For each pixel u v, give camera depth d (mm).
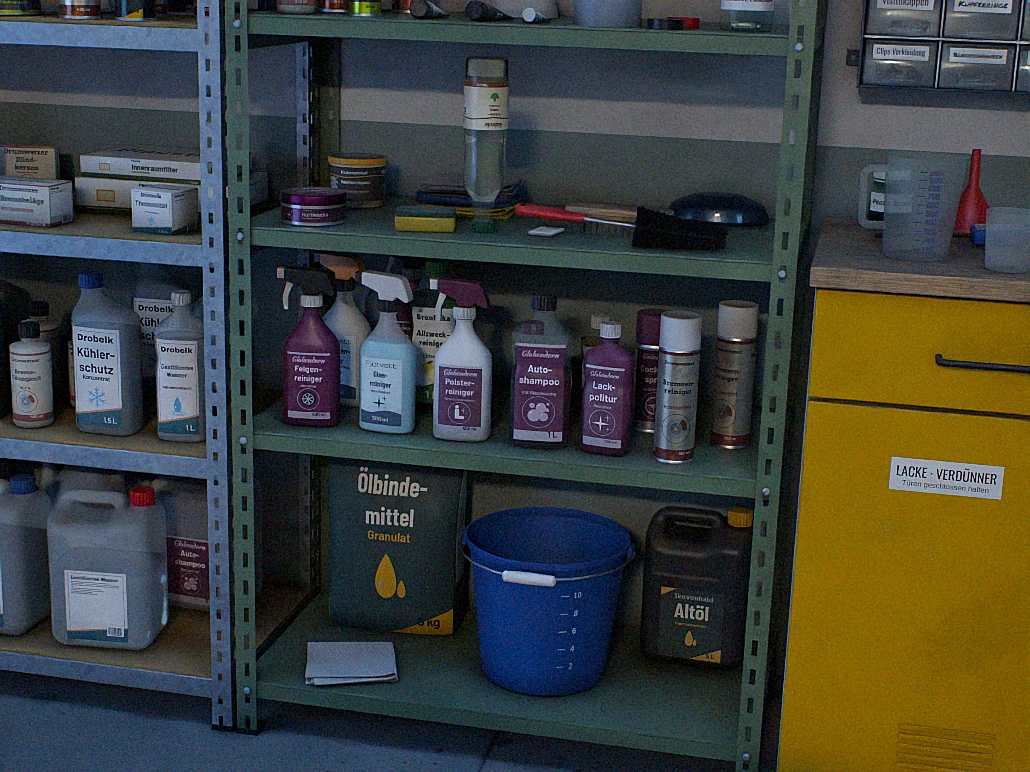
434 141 2892
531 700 2714
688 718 2666
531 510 2896
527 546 2899
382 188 2773
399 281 2582
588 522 2874
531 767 2694
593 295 2898
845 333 2320
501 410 2798
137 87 2993
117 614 2824
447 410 2598
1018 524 2333
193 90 2970
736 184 2791
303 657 2851
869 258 2376
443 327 2736
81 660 2820
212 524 2688
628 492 2977
